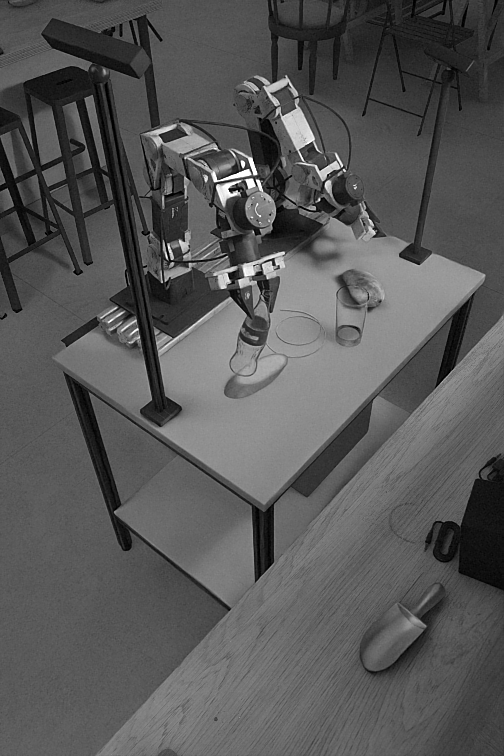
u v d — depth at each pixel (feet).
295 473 4.071
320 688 2.876
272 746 2.723
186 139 3.843
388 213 10.801
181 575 6.497
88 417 5.269
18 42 7.367
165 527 6.012
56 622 6.195
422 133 12.665
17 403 8.097
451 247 10.127
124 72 2.706
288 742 2.732
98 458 5.582
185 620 6.184
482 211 10.789
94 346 4.876
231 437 4.265
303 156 4.833
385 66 14.877
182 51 15.712
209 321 5.041
